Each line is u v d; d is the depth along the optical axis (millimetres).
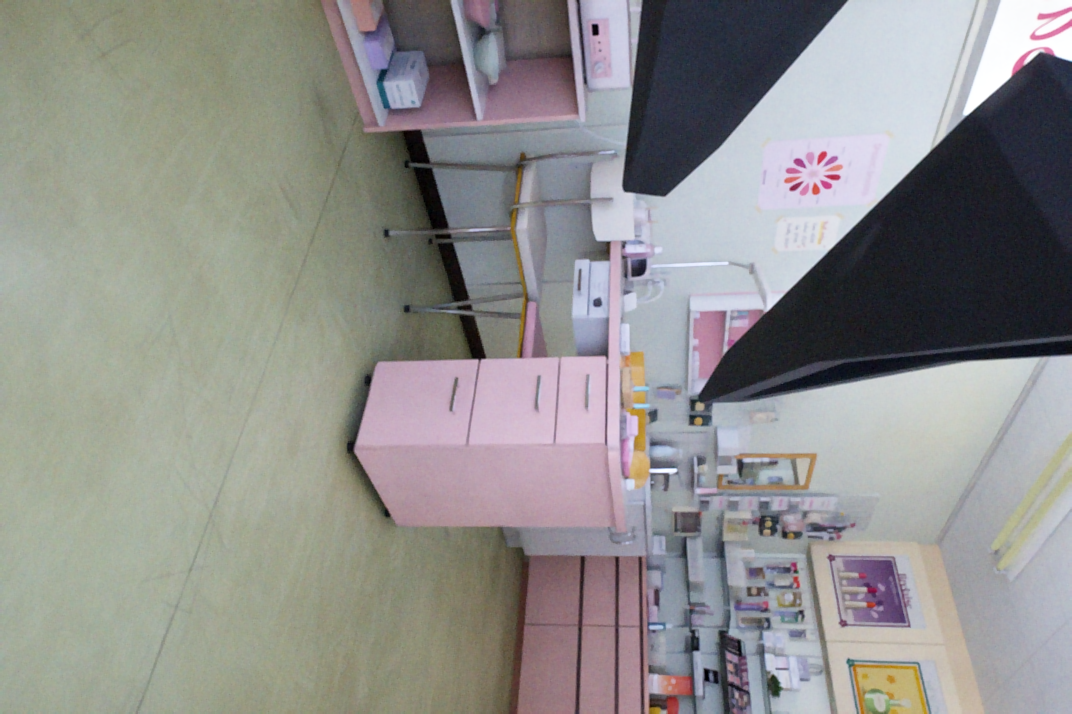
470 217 3024
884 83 2494
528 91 2375
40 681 1087
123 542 1258
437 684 2978
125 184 1288
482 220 3032
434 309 2687
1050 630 3498
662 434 4089
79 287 1178
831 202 2861
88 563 1182
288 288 1843
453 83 2450
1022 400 3669
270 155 1777
